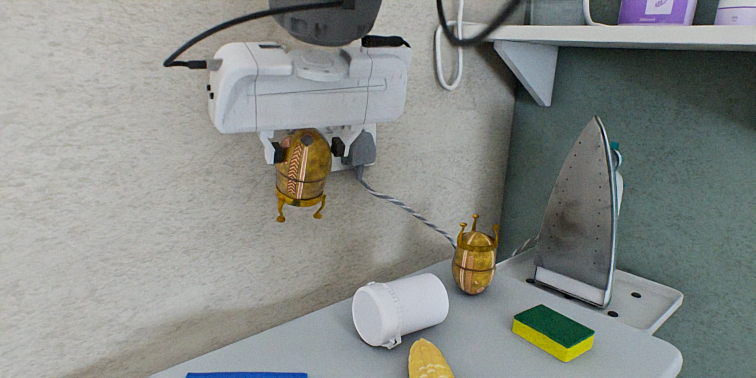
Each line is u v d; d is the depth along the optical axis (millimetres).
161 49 497
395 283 583
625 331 631
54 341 491
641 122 813
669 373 554
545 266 773
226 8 534
